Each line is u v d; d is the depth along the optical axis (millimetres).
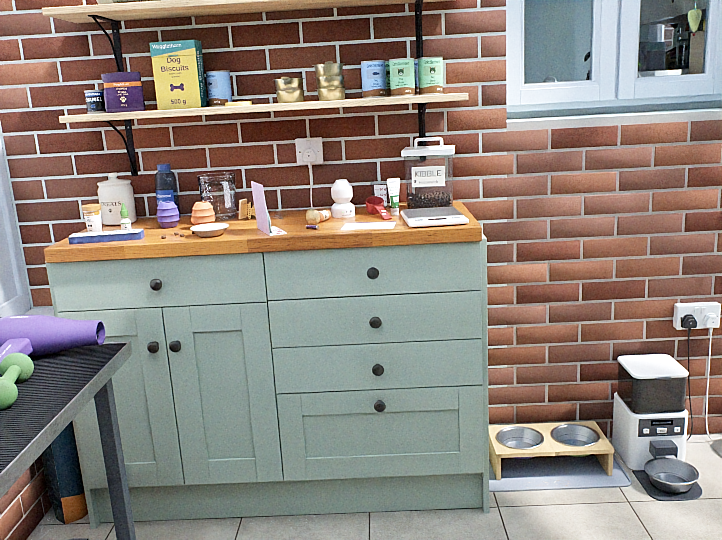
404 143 2273
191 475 2083
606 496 2173
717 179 2285
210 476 2083
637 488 2205
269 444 2054
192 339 1977
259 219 1986
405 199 2318
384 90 2079
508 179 2295
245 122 2266
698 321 2372
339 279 1926
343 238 1882
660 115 2242
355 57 2209
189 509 2167
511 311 2407
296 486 2142
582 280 2381
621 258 2360
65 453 2148
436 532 2043
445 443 2053
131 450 2075
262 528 2110
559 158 2276
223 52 2212
